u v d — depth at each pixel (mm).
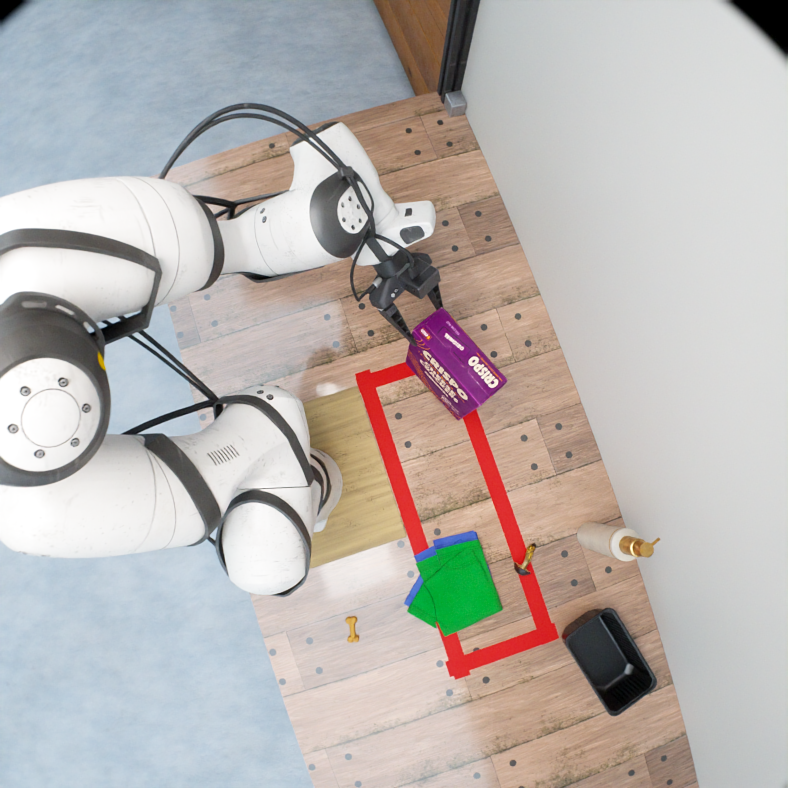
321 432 936
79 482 349
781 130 363
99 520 360
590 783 869
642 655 833
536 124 767
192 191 1003
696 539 702
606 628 903
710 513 652
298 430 573
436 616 897
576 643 900
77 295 316
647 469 788
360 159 570
